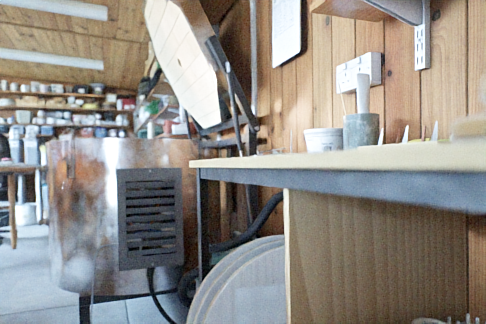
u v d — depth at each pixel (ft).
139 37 10.134
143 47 10.963
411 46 2.780
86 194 4.586
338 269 1.859
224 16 6.923
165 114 9.827
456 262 2.159
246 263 2.626
